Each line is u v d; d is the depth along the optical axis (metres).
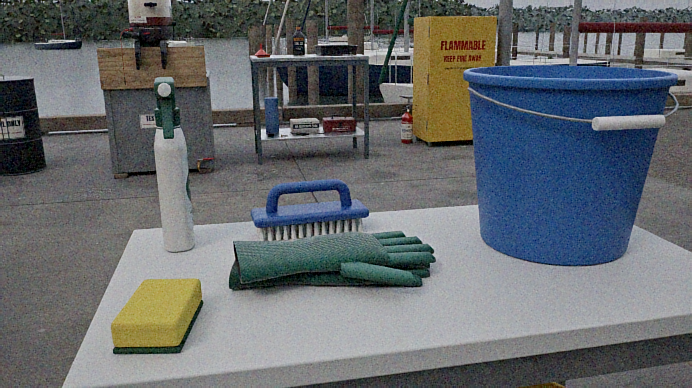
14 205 3.548
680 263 0.777
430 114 5.039
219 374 0.543
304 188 0.887
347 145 5.277
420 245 0.764
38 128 4.406
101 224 3.167
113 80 3.980
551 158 0.723
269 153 4.970
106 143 5.524
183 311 0.590
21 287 2.380
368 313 0.652
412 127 5.322
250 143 5.427
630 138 0.710
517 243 0.790
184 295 0.620
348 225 0.917
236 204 3.510
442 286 0.718
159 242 0.879
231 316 0.648
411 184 3.920
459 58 4.959
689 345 0.664
